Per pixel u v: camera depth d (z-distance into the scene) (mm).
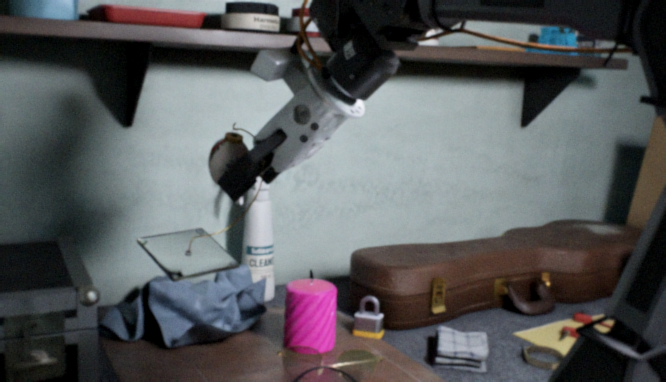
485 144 1462
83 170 1082
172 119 1136
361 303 1031
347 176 1312
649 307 485
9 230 1044
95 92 1073
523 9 543
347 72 691
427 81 1367
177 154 1149
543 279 1220
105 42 1013
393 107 1338
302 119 715
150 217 1144
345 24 697
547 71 1425
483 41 1418
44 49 1029
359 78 691
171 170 1149
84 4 1046
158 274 1165
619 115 1645
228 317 1026
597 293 1241
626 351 487
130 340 972
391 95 1332
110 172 1102
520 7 545
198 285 1031
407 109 1354
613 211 1687
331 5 709
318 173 1281
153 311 960
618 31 486
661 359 535
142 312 970
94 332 766
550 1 525
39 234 1065
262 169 740
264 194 1150
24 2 920
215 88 1163
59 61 1042
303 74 737
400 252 1130
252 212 1147
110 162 1100
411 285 1049
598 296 1246
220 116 1175
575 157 1596
